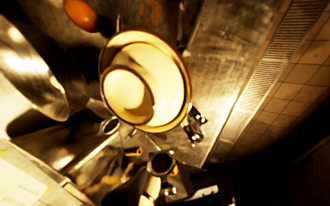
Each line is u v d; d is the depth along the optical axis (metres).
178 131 0.217
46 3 0.174
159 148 0.264
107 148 0.253
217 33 0.117
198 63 0.139
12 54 0.190
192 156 0.242
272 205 0.979
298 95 0.693
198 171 0.107
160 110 0.087
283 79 0.679
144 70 0.069
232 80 0.135
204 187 0.092
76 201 0.453
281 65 0.649
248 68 0.123
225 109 0.157
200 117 0.179
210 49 0.126
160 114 0.092
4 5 0.189
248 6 0.099
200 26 0.119
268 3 0.094
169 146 0.254
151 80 0.066
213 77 0.141
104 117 0.292
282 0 0.090
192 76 0.150
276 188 0.906
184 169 0.121
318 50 0.567
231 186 1.206
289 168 0.830
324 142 0.656
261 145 0.970
